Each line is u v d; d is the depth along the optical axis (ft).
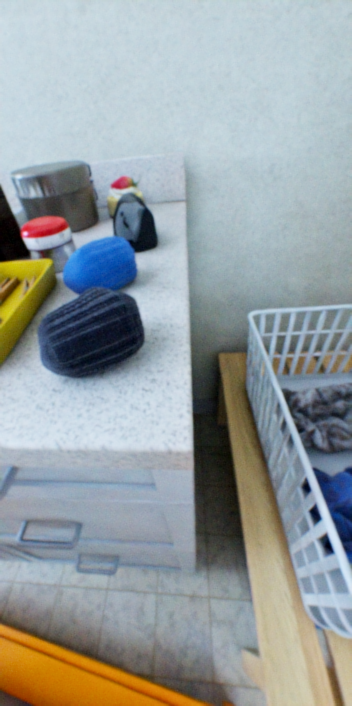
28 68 1.578
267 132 1.710
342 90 1.558
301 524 1.742
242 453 2.144
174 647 2.247
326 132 1.692
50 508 1.249
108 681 1.843
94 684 1.839
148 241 1.243
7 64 1.572
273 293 2.520
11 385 0.689
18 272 1.100
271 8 1.369
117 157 1.855
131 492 0.959
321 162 1.801
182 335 0.777
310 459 2.047
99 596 2.532
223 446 3.530
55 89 1.634
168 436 0.539
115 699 1.784
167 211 1.759
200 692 2.062
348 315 2.638
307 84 1.550
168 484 0.879
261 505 1.857
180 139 1.764
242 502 1.882
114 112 1.691
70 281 0.908
